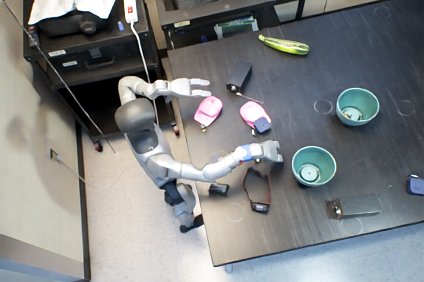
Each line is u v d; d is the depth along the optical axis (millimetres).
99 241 2370
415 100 1603
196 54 1820
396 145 1522
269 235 1409
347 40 1772
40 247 1729
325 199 1450
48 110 2211
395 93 1626
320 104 1636
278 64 1749
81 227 2316
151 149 1355
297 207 1446
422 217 1390
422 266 2143
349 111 1591
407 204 1415
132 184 2520
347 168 1497
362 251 2205
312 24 1834
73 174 2384
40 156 1951
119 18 1786
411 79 1649
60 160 2216
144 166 1391
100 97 2645
